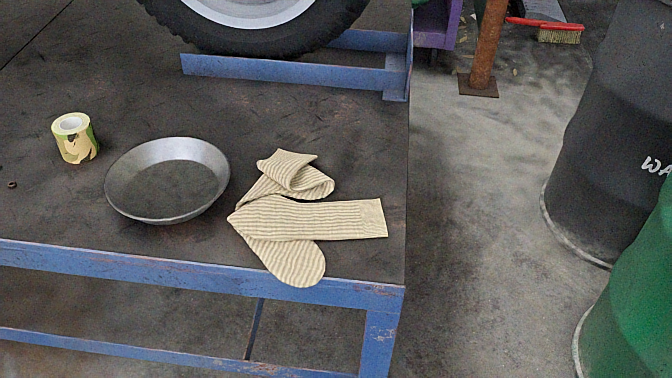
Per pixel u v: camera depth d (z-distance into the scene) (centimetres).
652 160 96.9
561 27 185.7
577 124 111.9
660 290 75.0
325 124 81.8
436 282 112.9
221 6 86.9
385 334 67.7
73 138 71.2
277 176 69.9
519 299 110.3
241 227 64.2
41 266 66.5
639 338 80.1
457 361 100.0
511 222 125.9
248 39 87.7
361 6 83.9
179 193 68.5
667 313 74.2
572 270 116.0
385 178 73.5
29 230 65.1
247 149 77.1
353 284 61.3
